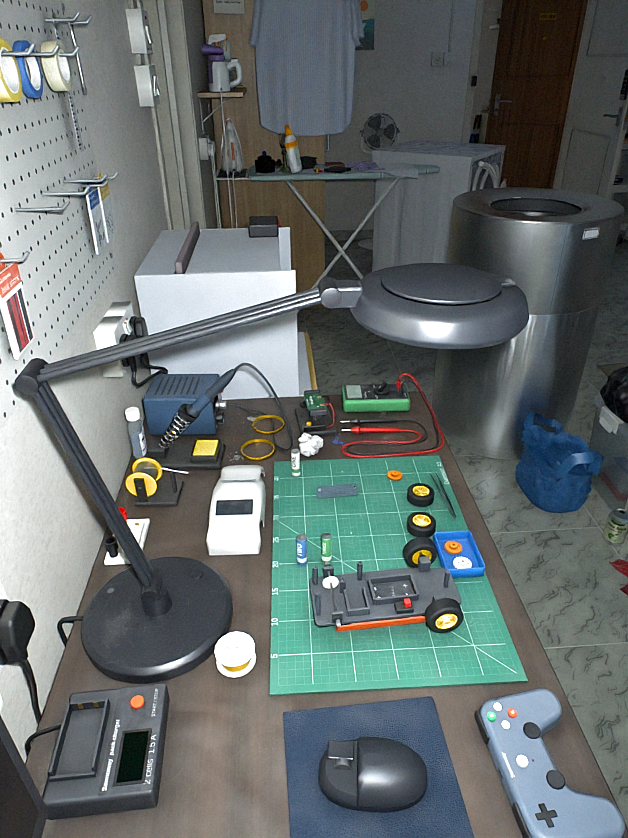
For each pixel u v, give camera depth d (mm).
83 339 928
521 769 570
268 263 1209
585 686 1471
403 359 3073
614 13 4019
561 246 1853
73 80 871
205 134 2789
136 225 1318
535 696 635
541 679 680
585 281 1939
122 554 849
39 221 722
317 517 920
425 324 490
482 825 552
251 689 673
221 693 669
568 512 2031
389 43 4364
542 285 1922
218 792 579
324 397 1251
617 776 1287
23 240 674
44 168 745
